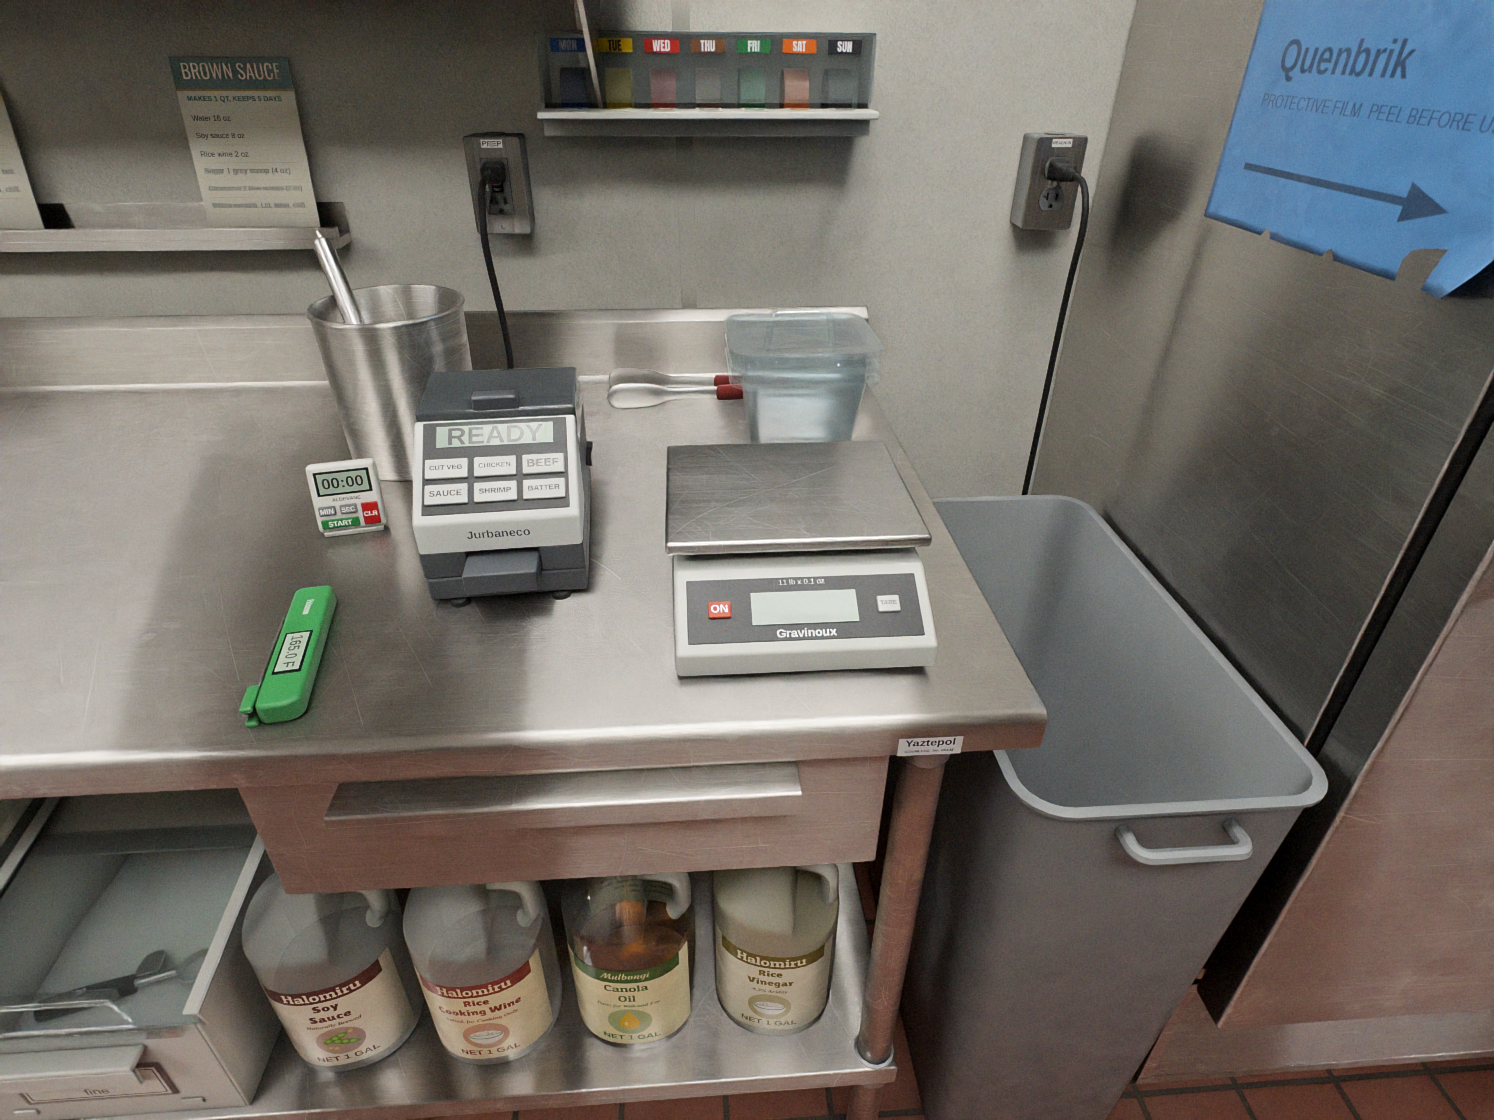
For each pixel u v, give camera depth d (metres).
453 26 1.007
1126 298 1.083
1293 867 0.816
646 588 0.770
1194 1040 1.089
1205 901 0.811
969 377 1.297
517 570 0.704
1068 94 1.095
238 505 0.899
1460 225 0.615
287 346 1.165
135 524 0.863
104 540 0.836
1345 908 0.834
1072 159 1.089
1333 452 0.744
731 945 0.954
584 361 1.208
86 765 0.589
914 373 1.287
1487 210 0.595
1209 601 0.930
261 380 1.188
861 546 0.679
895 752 0.640
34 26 0.977
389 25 1.002
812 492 0.741
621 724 0.619
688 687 0.654
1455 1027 1.113
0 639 0.700
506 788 0.646
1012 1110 1.048
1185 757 0.946
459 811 0.627
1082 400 1.212
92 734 0.606
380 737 0.606
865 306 1.212
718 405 1.149
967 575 0.792
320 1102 0.964
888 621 0.660
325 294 1.162
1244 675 0.875
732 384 1.147
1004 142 1.121
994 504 1.197
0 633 0.707
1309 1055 1.124
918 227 1.171
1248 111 0.840
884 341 1.256
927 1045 1.149
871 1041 0.978
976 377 1.298
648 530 0.860
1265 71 0.814
